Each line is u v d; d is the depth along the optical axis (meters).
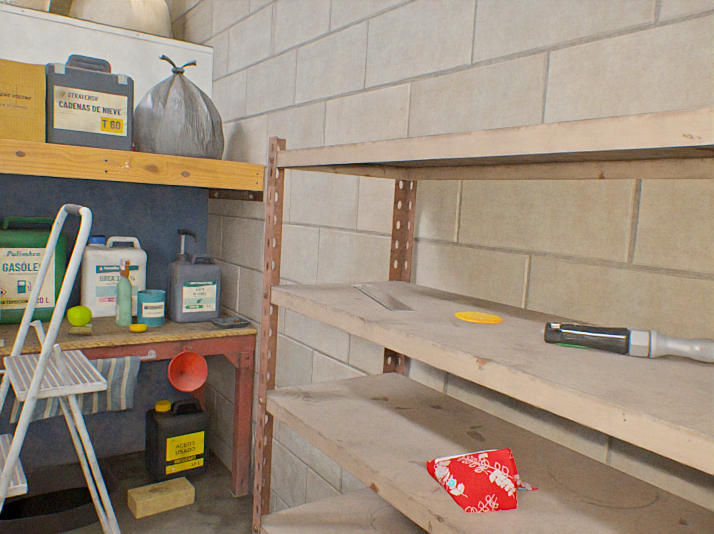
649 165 0.940
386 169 1.412
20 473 1.438
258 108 2.219
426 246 1.421
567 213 1.088
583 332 0.813
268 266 1.243
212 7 2.622
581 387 0.634
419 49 1.435
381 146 0.908
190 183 2.024
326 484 1.828
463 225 1.315
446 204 1.361
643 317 0.969
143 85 2.463
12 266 2.045
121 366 1.924
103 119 1.905
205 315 2.281
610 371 0.709
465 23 1.303
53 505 2.122
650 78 0.955
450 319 0.990
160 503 2.137
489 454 0.854
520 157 1.038
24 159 1.735
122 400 1.935
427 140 0.818
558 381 0.652
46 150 1.765
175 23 3.071
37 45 2.229
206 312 2.284
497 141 0.711
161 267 2.597
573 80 1.075
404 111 1.487
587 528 0.796
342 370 1.744
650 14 0.954
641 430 0.563
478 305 1.158
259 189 2.173
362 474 0.961
